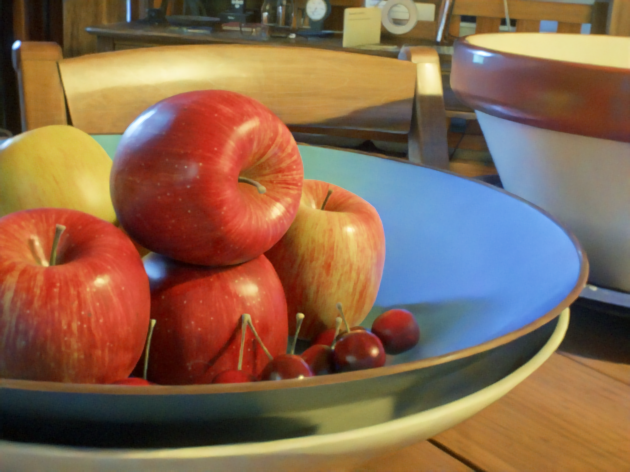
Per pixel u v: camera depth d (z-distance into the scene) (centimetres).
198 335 40.3
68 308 34.6
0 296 34.5
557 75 59.1
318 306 46.1
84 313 34.9
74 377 35.9
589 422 50.0
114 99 80.0
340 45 250.0
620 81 56.7
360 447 30.8
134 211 39.9
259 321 41.4
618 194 61.8
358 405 33.3
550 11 314.0
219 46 85.9
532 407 51.3
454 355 30.6
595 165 61.4
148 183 38.8
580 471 45.0
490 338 35.0
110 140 63.0
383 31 285.6
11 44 389.2
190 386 27.2
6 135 398.9
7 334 34.6
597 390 53.9
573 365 57.1
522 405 51.5
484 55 64.5
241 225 39.1
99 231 37.8
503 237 49.9
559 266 42.7
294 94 89.1
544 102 60.1
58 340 34.7
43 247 37.7
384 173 60.2
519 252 47.4
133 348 37.5
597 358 58.4
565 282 39.8
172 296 40.5
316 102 89.8
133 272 37.2
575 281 39.0
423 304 48.9
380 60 91.2
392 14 287.7
